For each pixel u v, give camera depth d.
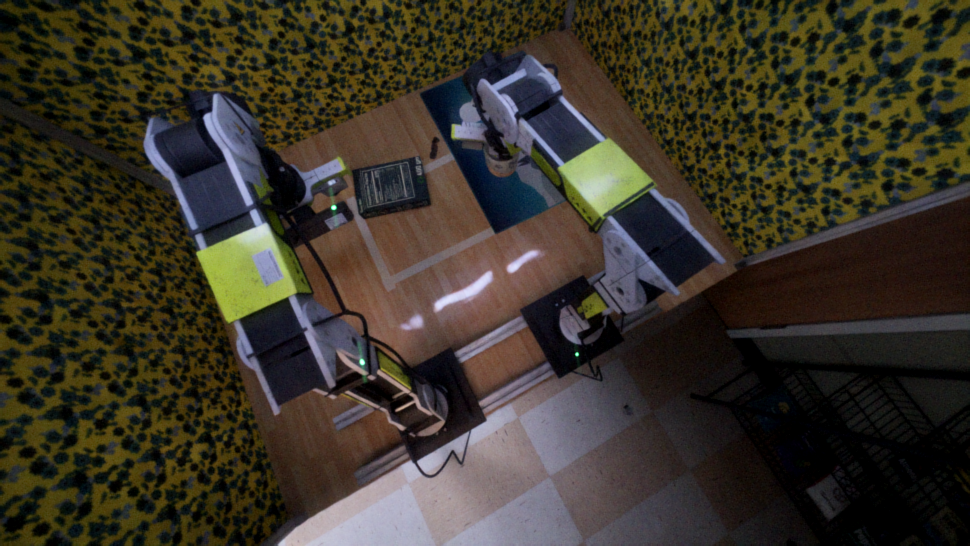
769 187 0.663
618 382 1.536
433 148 0.858
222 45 0.609
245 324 0.282
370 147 0.879
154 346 0.580
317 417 0.716
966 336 0.808
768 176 0.655
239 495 0.592
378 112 0.905
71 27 0.494
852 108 0.492
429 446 0.668
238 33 0.604
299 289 0.289
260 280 0.283
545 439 1.477
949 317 0.811
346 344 0.333
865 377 1.036
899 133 0.460
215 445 0.596
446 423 0.665
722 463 1.452
